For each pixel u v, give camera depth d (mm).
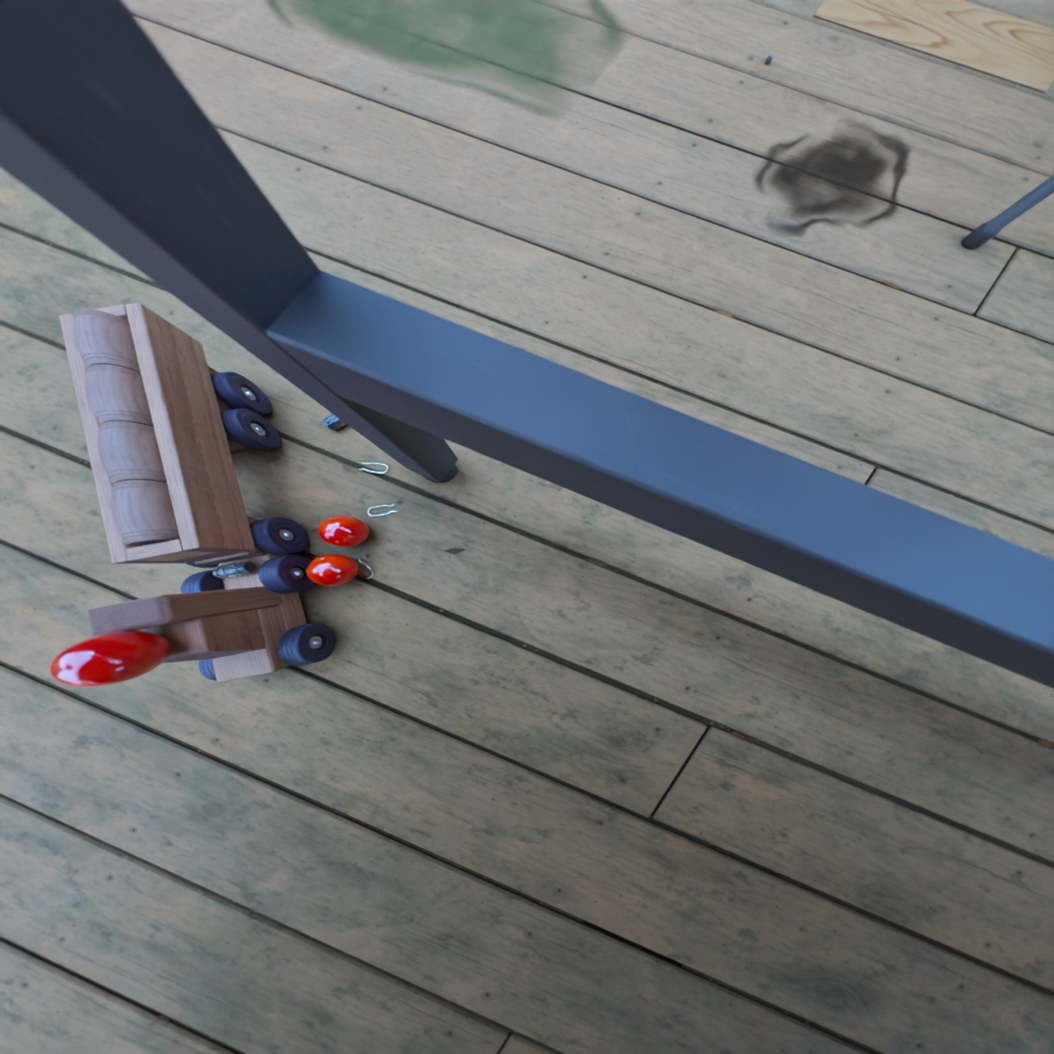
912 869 291
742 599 316
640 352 342
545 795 296
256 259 93
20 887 287
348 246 354
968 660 311
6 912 284
